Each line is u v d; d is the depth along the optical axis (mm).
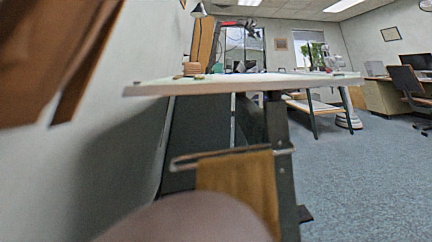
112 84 511
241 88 514
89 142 432
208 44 2307
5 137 249
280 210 510
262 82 538
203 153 521
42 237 323
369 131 2386
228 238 227
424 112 2915
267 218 446
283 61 4075
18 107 203
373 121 2816
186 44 1855
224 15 4254
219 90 496
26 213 289
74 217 402
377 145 1960
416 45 3115
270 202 456
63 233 373
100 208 506
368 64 3560
